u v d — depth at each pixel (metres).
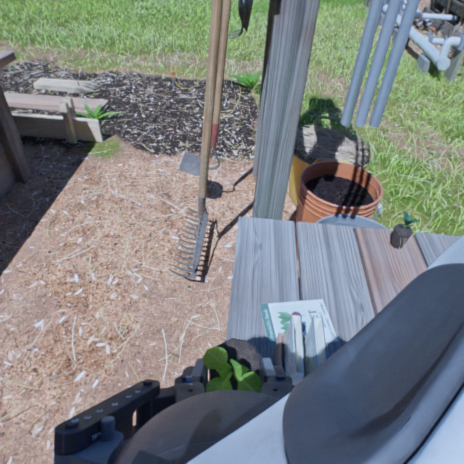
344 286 0.691
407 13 0.599
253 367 0.241
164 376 1.178
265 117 0.914
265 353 0.581
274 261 0.729
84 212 1.747
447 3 4.689
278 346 0.525
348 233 0.802
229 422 0.085
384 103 0.697
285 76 0.845
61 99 2.568
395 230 0.751
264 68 1.661
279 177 1.026
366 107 0.703
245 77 2.972
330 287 0.687
